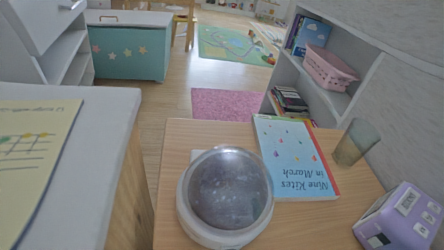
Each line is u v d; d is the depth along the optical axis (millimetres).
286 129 405
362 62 579
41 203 116
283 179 309
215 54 2073
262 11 4149
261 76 1886
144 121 1155
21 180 120
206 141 362
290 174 319
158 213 248
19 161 130
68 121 171
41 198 116
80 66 963
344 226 275
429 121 286
